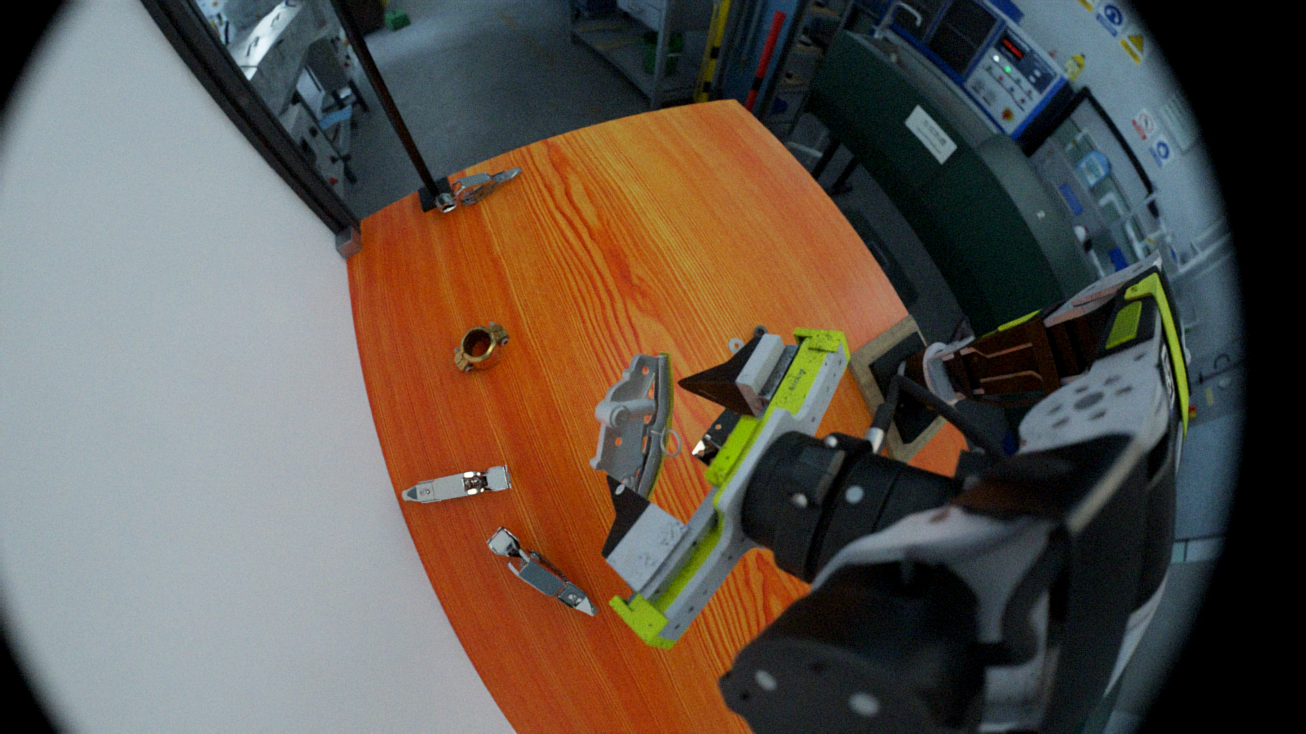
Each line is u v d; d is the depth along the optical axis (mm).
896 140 808
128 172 90
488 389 472
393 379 477
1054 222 428
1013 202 502
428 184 526
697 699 353
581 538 421
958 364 306
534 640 383
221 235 226
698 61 1660
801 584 394
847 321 496
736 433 153
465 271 522
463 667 348
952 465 426
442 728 237
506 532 401
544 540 420
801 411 162
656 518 164
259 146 291
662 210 549
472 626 387
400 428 458
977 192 612
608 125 611
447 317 501
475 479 423
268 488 219
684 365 479
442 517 427
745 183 569
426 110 1793
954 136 591
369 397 470
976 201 631
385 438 454
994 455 76
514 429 458
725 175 573
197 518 133
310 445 302
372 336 496
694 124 614
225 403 200
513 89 1812
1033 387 174
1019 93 650
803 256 527
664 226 540
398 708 210
